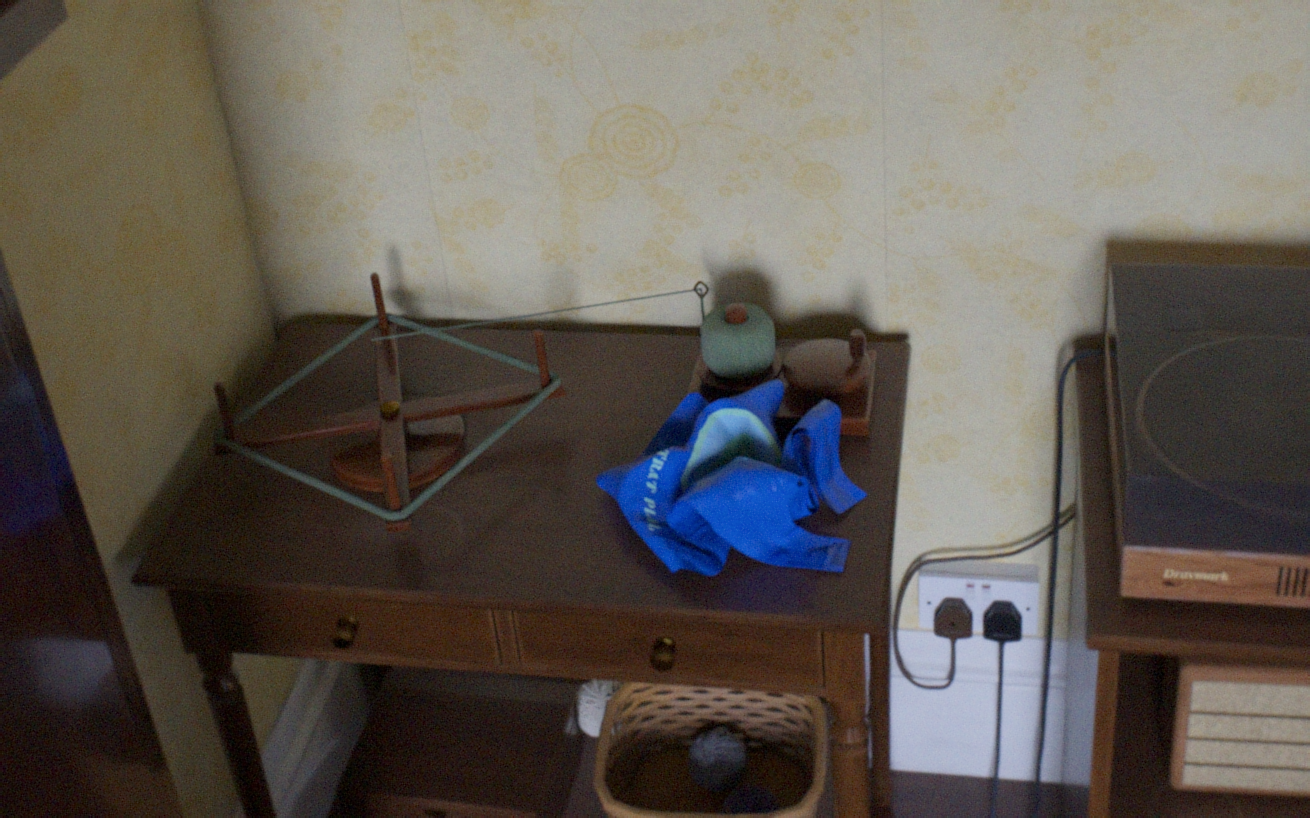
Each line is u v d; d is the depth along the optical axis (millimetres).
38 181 1651
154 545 1795
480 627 1740
